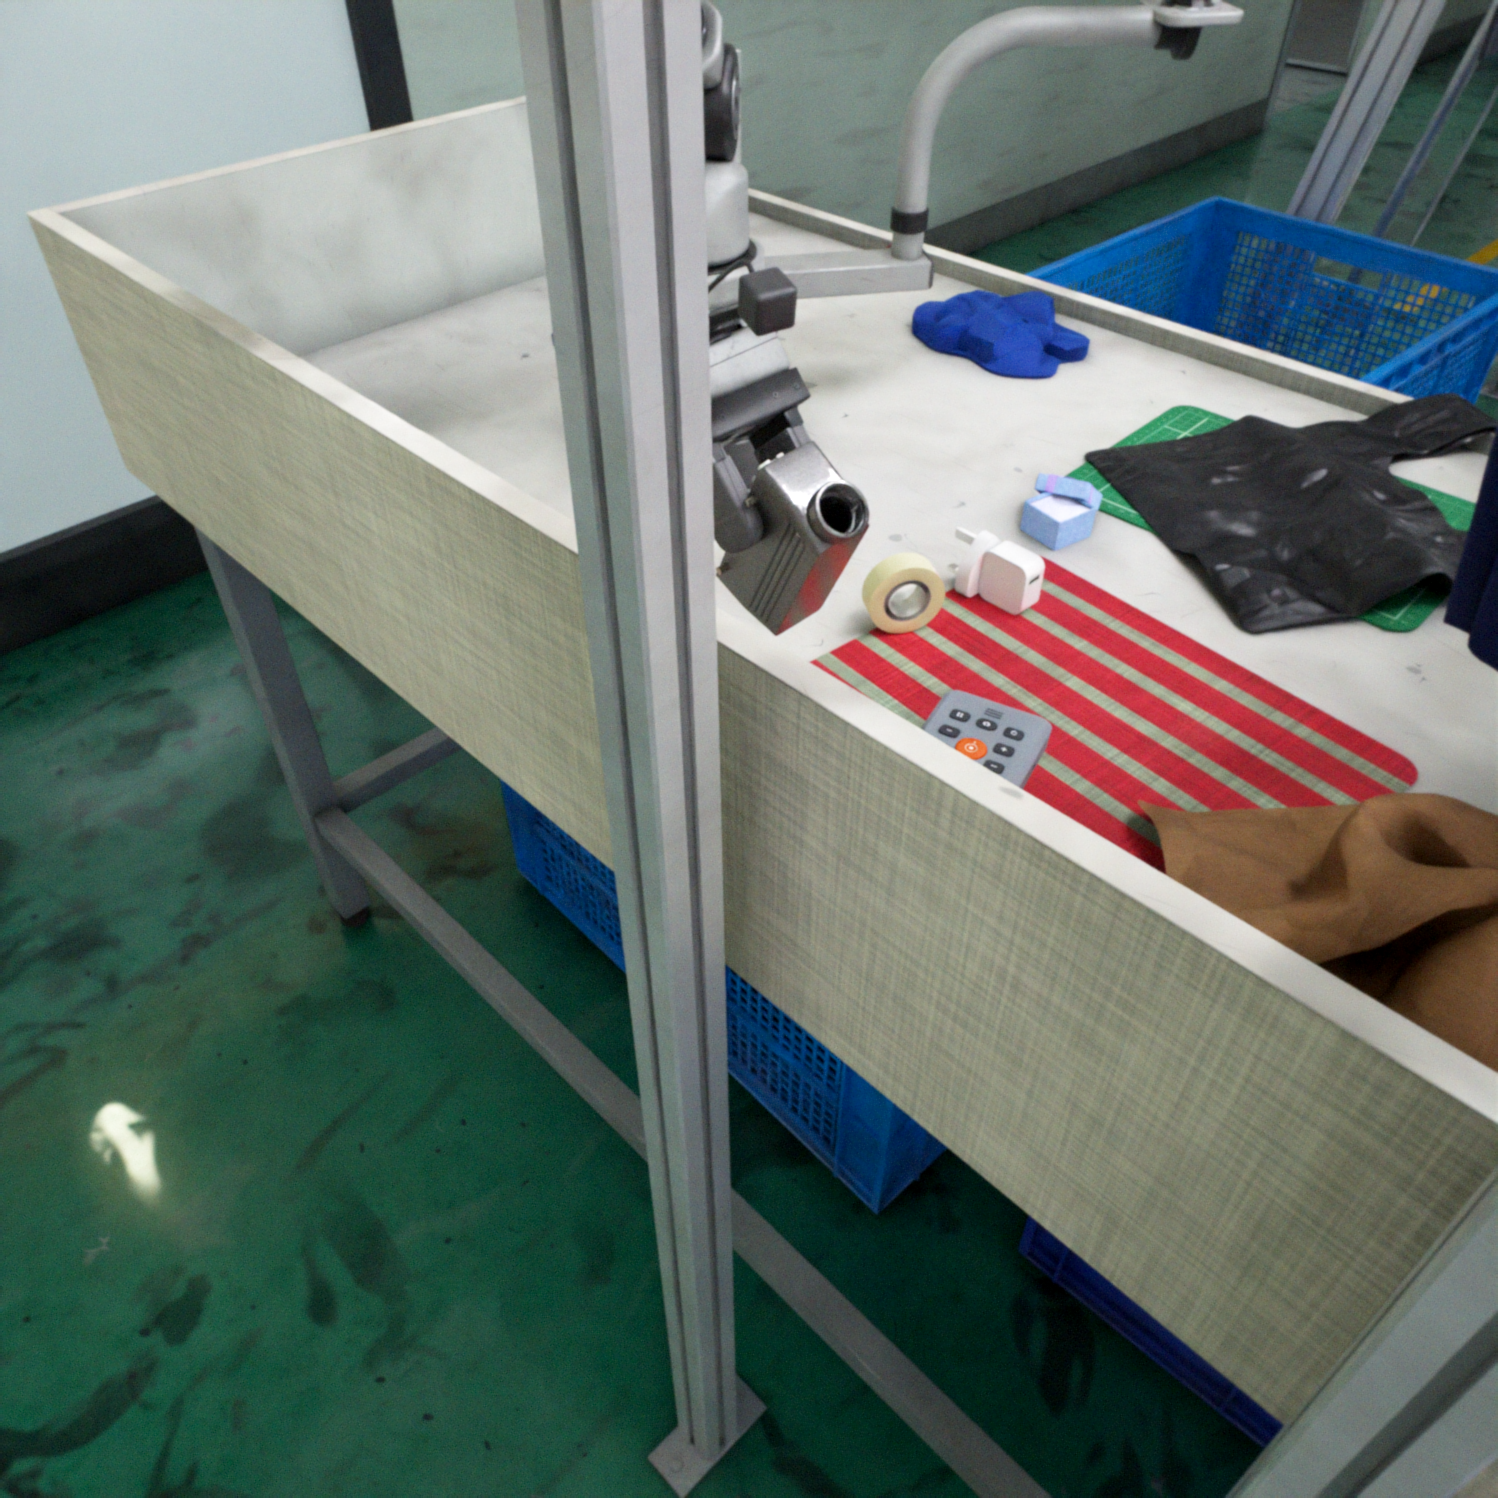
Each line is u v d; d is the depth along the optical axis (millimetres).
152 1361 1172
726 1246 855
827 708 510
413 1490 1086
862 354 1201
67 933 1574
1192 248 2229
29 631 2039
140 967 1531
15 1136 1354
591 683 659
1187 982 431
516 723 761
